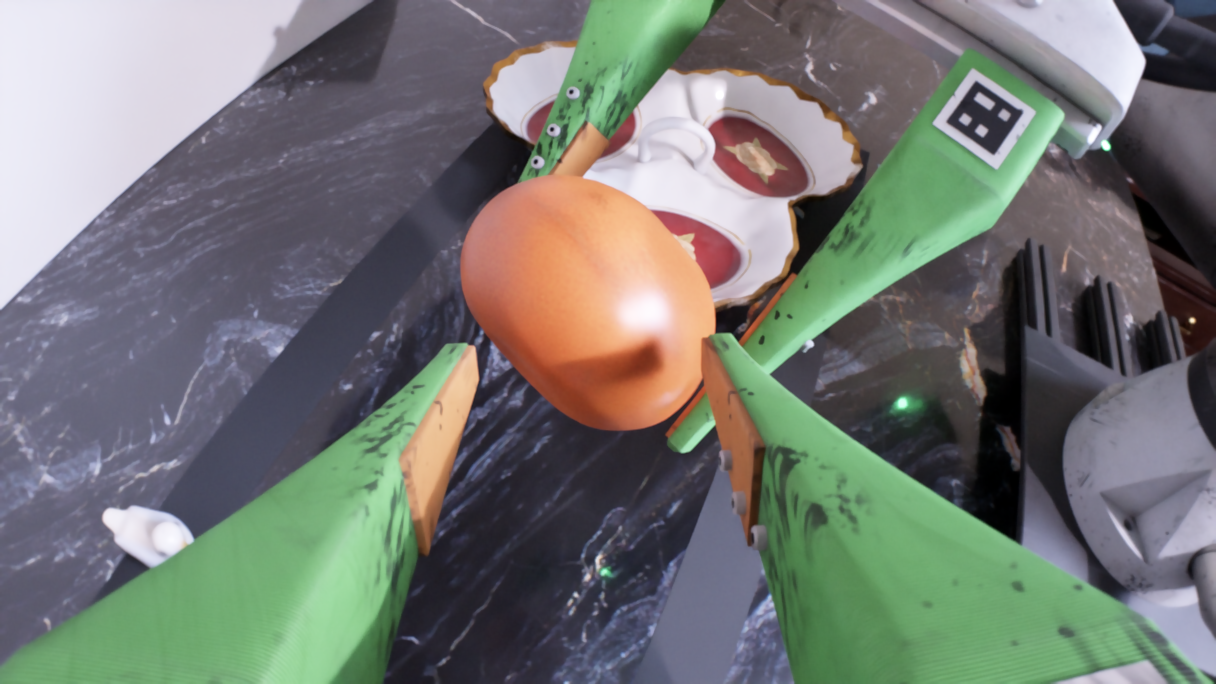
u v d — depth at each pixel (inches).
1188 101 9.29
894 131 20.57
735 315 14.78
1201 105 9.07
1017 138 4.14
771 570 2.58
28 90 10.73
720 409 3.55
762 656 10.48
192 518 10.33
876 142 19.95
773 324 4.88
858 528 2.03
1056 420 13.03
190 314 12.74
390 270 14.15
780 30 23.59
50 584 9.05
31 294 12.32
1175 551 9.75
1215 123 8.90
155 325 12.45
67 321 12.10
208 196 14.75
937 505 2.12
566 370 4.43
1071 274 17.89
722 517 11.91
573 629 10.39
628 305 4.30
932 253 4.71
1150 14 3.95
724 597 11.02
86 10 11.18
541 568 10.92
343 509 2.27
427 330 13.39
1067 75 3.97
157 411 11.36
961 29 4.53
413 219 15.12
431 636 9.97
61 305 12.30
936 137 4.37
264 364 12.36
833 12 25.65
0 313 11.89
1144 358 16.32
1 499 9.66
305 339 12.83
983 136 4.24
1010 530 12.45
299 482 2.46
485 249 4.56
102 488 10.26
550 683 9.82
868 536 1.99
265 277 13.58
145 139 14.50
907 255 4.48
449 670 9.70
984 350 15.35
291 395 12.06
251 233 14.25
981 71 4.27
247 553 1.97
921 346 15.08
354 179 15.67
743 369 3.54
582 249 4.30
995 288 16.80
